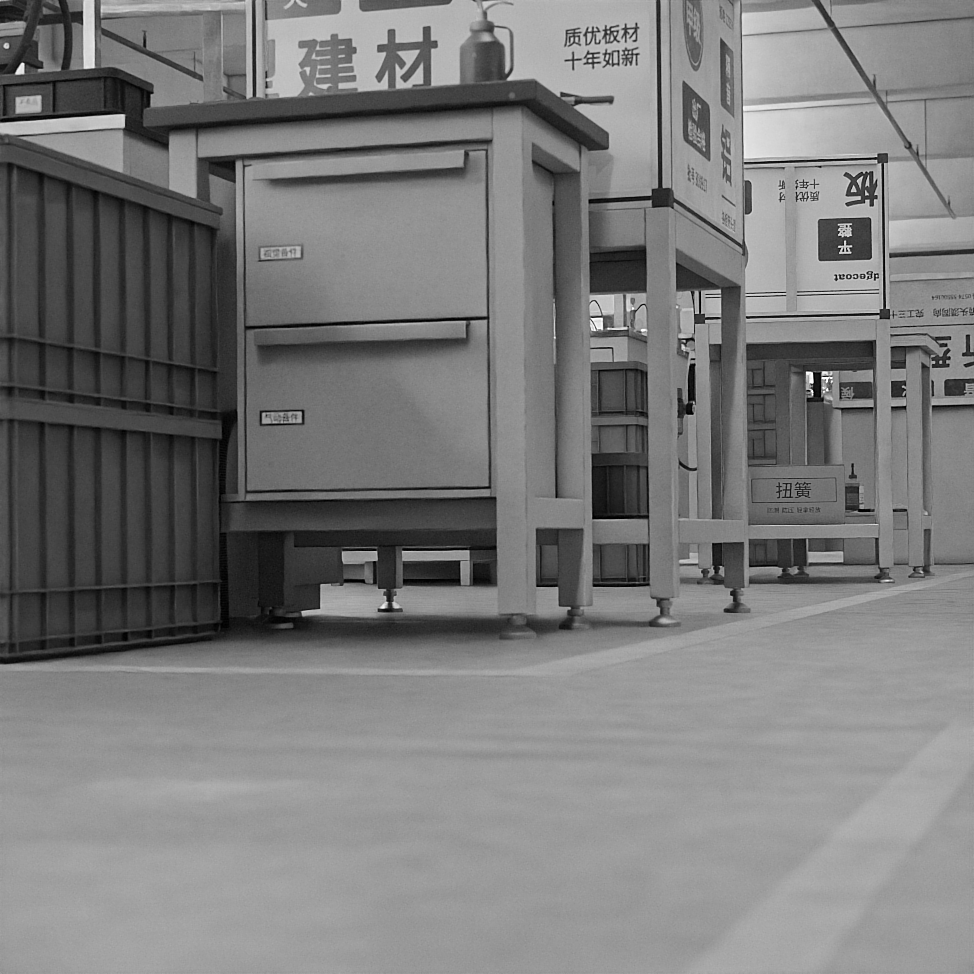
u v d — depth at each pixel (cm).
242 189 315.1
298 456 311.4
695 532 351.7
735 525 385.4
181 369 298.3
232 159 317.1
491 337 303.3
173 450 293.9
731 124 394.2
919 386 685.0
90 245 273.2
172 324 294.4
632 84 340.3
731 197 393.0
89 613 271.4
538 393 322.9
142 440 286.4
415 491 306.2
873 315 618.4
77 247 269.9
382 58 352.8
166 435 293.4
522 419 299.8
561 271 331.8
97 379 273.8
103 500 275.5
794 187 622.1
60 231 265.8
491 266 303.5
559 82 343.8
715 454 684.6
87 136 322.5
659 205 337.4
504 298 300.9
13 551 252.9
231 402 357.0
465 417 304.0
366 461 308.3
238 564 358.7
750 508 640.8
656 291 337.3
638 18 340.2
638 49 340.1
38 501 259.4
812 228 622.9
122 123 320.4
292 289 312.2
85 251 271.9
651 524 336.8
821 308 622.0
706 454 625.3
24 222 257.3
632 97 340.2
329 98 306.3
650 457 337.1
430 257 306.0
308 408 311.1
